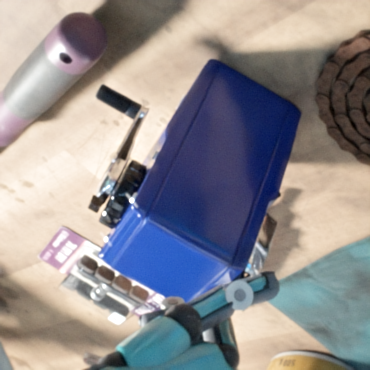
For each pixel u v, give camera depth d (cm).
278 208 49.9
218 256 35.1
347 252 50.5
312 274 54.0
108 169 38.1
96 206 37.3
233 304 26.2
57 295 72.7
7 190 60.6
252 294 26.6
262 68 40.9
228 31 39.7
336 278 53.4
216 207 36.2
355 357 61.3
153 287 39.3
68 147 53.0
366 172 44.2
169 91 45.0
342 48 37.0
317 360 62.2
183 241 35.0
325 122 41.5
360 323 57.0
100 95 40.9
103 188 37.5
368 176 44.4
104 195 37.9
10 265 71.4
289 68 40.2
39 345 85.3
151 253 36.7
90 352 81.2
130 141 40.2
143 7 40.5
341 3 35.7
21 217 63.2
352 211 47.4
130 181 36.8
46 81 42.0
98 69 45.6
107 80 46.1
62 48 39.3
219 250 35.1
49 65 40.8
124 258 38.0
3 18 45.0
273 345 65.0
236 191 37.2
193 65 42.6
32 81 42.7
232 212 36.5
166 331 24.6
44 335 82.3
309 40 38.2
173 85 44.4
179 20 40.3
